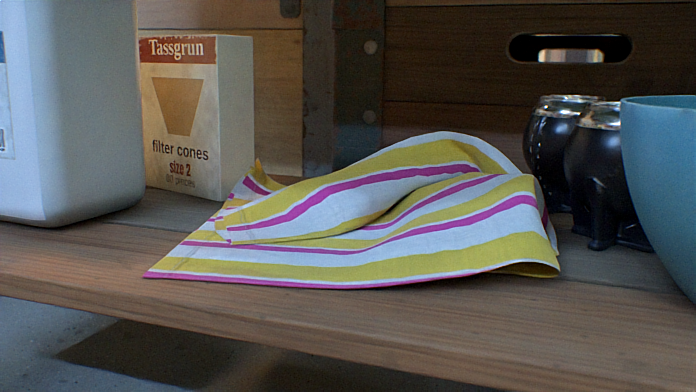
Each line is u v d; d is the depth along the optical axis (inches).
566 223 22.30
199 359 30.37
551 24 30.24
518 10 30.64
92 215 21.36
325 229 19.91
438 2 31.91
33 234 19.78
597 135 18.40
